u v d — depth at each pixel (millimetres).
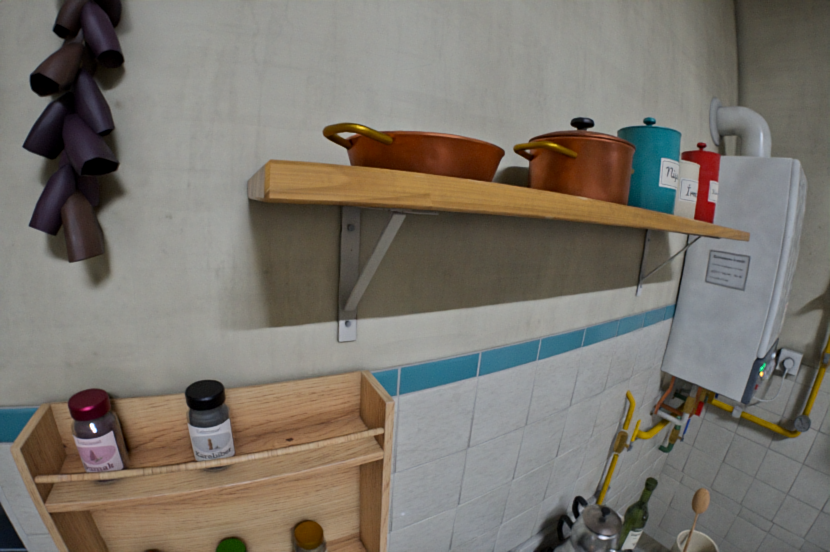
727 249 817
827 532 698
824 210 836
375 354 469
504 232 539
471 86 460
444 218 480
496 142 499
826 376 819
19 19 198
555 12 510
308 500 450
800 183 664
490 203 233
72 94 222
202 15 289
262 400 393
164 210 314
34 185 244
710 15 852
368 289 445
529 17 485
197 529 374
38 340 266
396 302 469
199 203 331
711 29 863
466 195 222
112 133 274
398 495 540
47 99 234
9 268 242
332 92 374
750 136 824
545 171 401
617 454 920
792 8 795
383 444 396
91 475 241
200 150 320
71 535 243
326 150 385
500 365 590
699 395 973
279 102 349
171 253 325
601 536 642
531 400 660
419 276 479
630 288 784
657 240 818
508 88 491
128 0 249
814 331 873
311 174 173
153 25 268
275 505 426
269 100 343
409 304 480
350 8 360
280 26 329
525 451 694
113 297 302
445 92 442
